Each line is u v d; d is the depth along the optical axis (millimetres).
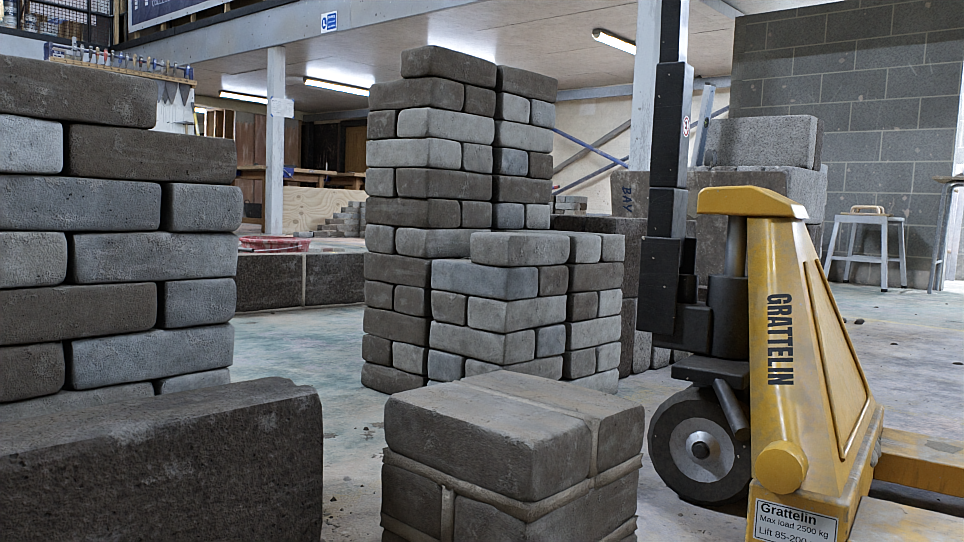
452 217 1571
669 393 1753
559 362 1534
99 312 866
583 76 9365
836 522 800
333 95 12024
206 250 967
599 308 1636
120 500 640
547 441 674
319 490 808
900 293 4620
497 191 1683
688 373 1027
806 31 5450
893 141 5084
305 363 1903
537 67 8915
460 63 1550
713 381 1008
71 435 619
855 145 5250
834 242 4896
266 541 760
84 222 847
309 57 8922
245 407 728
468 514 712
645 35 5072
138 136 885
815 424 862
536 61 8562
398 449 780
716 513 1053
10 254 787
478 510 702
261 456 746
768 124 2858
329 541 914
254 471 741
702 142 2943
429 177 1513
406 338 1574
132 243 891
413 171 1533
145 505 657
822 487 824
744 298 1075
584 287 1580
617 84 9824
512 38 7441
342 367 1876
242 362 1882
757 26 5695
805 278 990
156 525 667
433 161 1515
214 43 9058
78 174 839
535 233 1516
